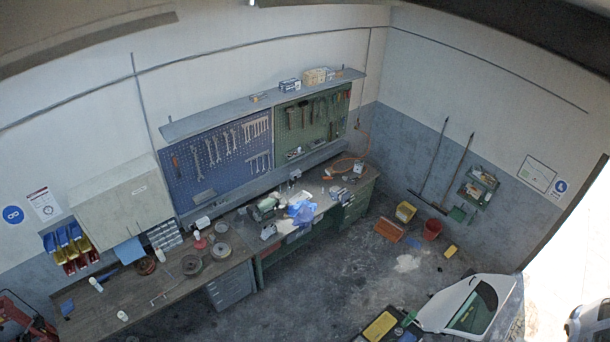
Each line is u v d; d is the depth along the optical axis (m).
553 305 2.883
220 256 2.578
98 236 1.880
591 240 3.772
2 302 1.349
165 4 1.105
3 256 1.448
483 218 3.418
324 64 3.050
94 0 1.280
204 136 2.471
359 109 3.891
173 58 1.918
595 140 1.913
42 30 1.132
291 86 2.635
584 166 2.089
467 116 3.121
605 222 4.129
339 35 2.958
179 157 2.390
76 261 1.952
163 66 1.895
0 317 1.261
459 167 3.425
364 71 3.547
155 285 2.311
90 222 1.779
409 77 3.556
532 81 2.298
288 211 3.133
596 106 1.805
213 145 2.591
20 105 1.227
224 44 2.151
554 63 2.023
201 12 1.861
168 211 2.302
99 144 1.810
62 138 1.561
